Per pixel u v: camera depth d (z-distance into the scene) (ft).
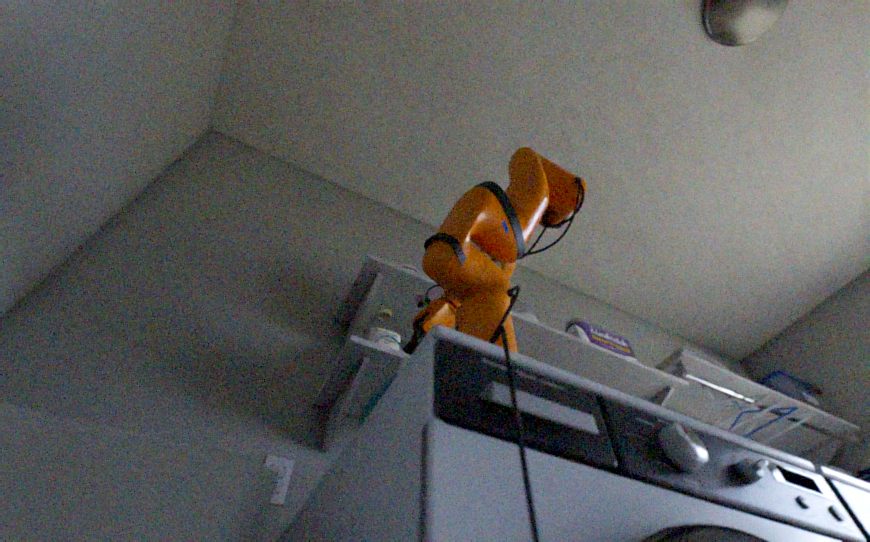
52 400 3.288
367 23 5.927
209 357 4.113
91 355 3.638
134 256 4.501
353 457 2.083
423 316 4.076
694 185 7.439
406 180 7.314
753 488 1.993
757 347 9.871
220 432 3.690
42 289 3.829
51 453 1.436
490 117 6.706
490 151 7.031
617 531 1.475
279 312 4.872
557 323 7.512
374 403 2.817
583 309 8.322
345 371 3.963
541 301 7.785
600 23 5.963
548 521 1.374
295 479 3.708
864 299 8.424
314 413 4.215
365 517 1.643
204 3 4.777
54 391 3.334
